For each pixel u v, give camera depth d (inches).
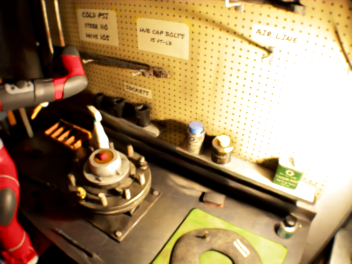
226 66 34.84
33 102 29.92
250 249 36.11
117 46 43.33
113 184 37.08
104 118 58.33
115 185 37.34
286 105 33.02
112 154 38.71
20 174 47.61
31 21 55.14
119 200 36.50
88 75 51.74
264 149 38.56
